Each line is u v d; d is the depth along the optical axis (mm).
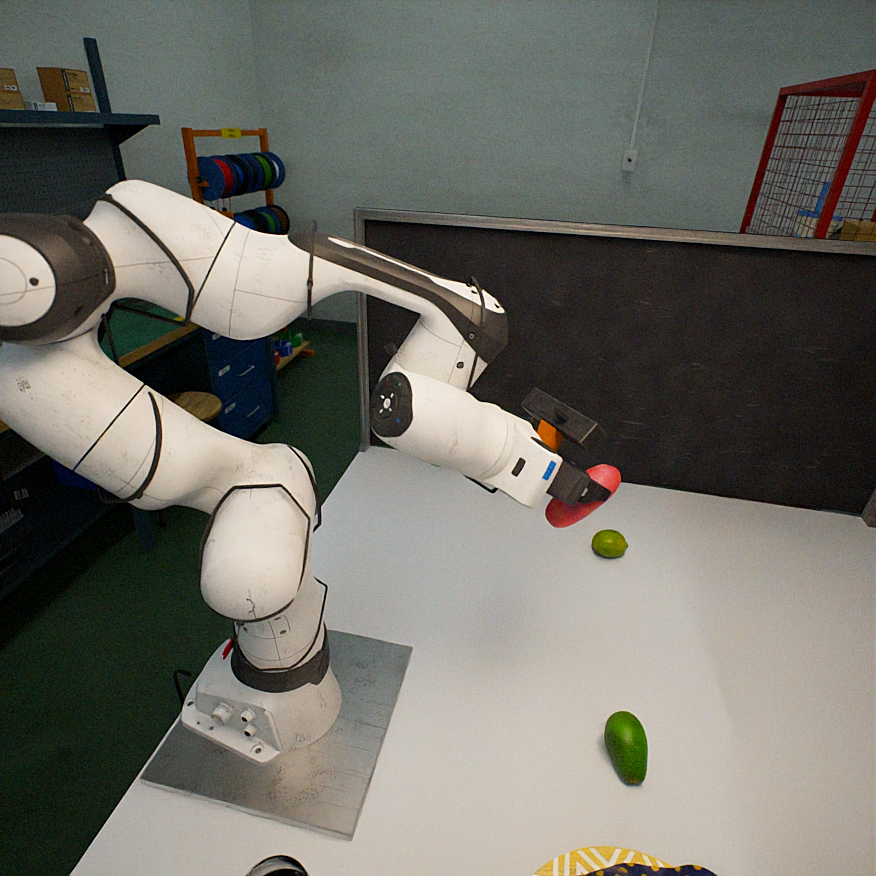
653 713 839
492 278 1230
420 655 917
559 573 1097
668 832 697
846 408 1201
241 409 2762
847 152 1828
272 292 543
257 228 3232
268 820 693
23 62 2168
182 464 559
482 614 998
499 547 1159
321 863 655
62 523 2041
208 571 542
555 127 3549
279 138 3921
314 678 735
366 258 563
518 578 1081
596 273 1176
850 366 1157
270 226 3364
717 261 1119
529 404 708
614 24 3244
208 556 555
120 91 2650
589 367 1276
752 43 3159
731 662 926
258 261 534
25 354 505
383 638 944
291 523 595
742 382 1220
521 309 1252
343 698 828
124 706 1620
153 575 2084
